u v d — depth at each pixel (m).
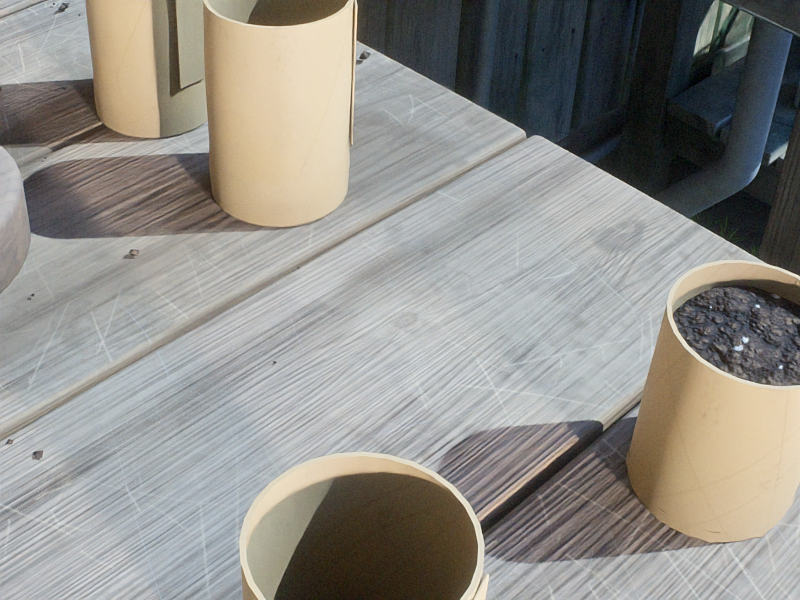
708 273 0.310
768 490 0.298
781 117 1.581
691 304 0.309
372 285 0.384
